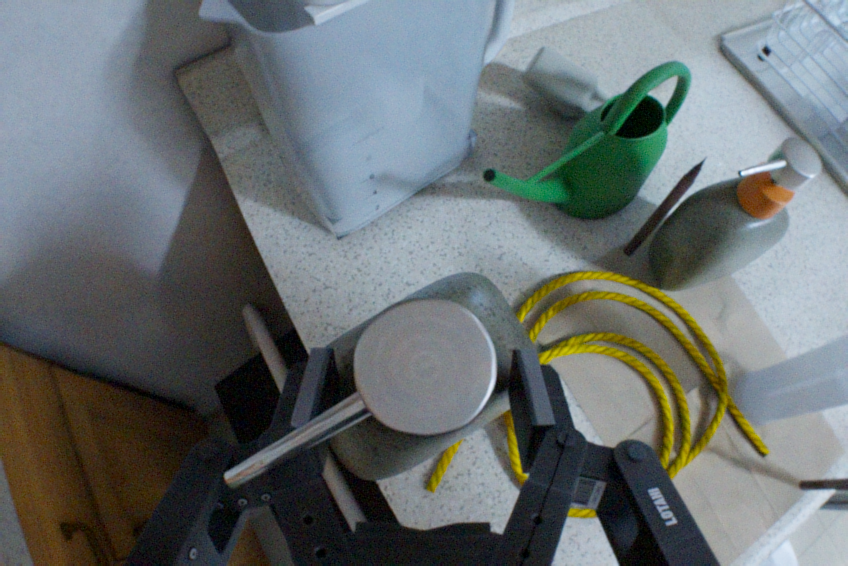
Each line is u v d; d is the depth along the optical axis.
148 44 0.367
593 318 0.440
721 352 0.432
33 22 0.290
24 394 0.525
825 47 0.550
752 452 0.399
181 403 1.095
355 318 0.434
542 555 0.096
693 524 0.105
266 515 1.189
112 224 0.519
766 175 0.318
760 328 0.442
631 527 0.126
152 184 0.507
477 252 0.460
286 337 0.795
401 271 0.451
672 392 0.418
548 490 0.110
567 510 0.105
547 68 0.469
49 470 0.503
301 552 0.095
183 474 0.115
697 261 0.370
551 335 0.433
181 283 0.700
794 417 0.411
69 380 0.649
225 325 0.891
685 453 0.385
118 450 0.693
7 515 0.371
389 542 0.104
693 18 0.600
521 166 0.495
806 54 0.534
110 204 0.493
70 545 0.467
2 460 0.431
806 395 0.419
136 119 0.425
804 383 0.424
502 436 0.402
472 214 0.474
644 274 0.457
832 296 0.458
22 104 0.337
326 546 0.096
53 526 0.457
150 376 0.893
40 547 0.419
